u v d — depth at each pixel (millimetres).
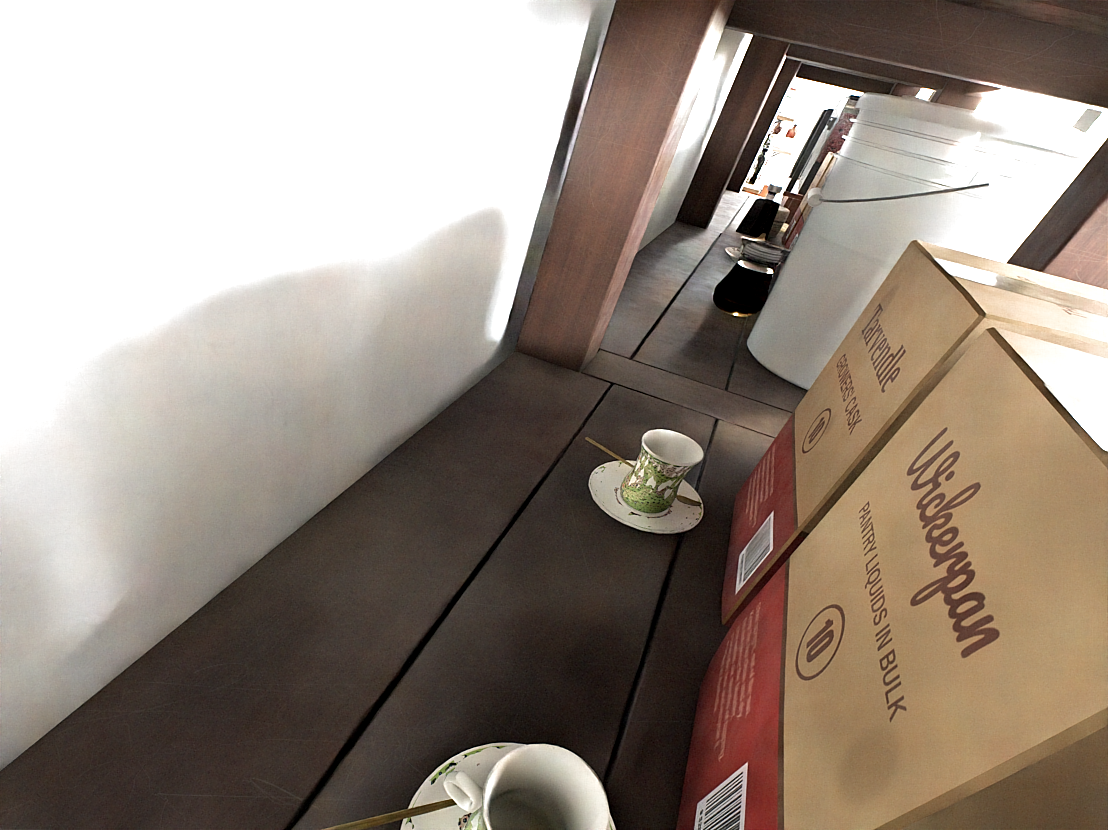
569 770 268
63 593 298
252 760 306
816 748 220
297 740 318
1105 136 8902
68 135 205
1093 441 164
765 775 248
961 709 161
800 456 441
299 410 420
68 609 306
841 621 249
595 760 341
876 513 267
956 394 249
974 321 283
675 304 1074
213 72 243
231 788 293
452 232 510
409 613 402
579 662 396
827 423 416
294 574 411
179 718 316
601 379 763
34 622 290
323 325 399
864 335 428
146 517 328
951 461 227
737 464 650
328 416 462
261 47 258
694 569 495
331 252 370
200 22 229
